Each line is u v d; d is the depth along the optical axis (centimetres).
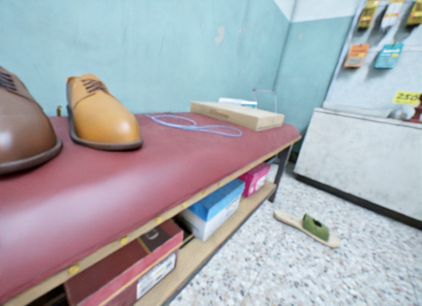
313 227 71.2
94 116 24.5
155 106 68.1
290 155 154.0
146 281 34.5
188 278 41.1
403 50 100.9
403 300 52.7
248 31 99.4
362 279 57.5
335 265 61.1
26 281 12.9
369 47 110.0
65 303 32.8
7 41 36.1
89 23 45.2
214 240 50.8
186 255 45.2
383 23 98.3
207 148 32.7
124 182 19.4
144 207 20.4
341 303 49.7
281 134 61.1
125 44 53.2
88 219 16.3
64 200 15.6
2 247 12.4
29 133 17.7
